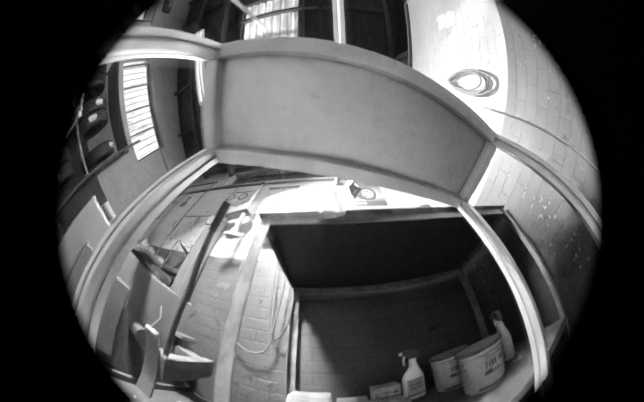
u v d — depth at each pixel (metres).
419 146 0.351
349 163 0.375
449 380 0.235
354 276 0.785
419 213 0.499
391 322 0.702
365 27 1.267
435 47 0.612
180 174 0.205
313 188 1.884
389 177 0.373
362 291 0.841
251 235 1.284
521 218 0.381
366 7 0.918
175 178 0.193
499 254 0.249
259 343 0.609
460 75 0.527
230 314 0.246
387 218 0.486
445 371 0.281
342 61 0.219
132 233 0.101
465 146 0.332
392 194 1.737
